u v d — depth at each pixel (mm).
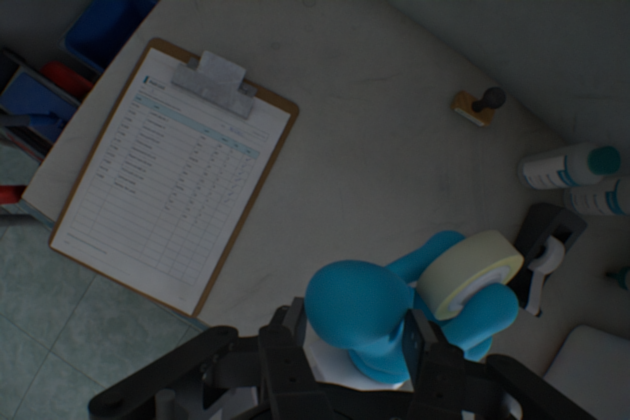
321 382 102
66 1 866
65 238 446
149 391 88
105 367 1271
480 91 505
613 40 320
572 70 394
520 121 511
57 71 952
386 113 492
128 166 455
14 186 456
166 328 1294
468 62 504
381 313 142
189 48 468
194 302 461
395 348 179
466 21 435
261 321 474
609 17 301
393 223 492
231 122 468
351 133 487
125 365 1279
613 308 526
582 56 366
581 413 84
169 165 460
